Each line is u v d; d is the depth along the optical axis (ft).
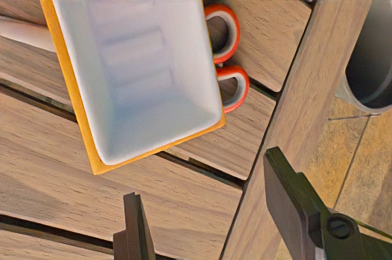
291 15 1.138
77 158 0.955
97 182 0.987
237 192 1.178
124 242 0.519
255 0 1.080
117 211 1.024
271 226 1.254
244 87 1.064
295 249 0.525
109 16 0.838
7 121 0.877
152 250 0.557
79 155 0.956
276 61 1.149
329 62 1.232
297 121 1.222
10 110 0.875
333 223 0.467
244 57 1.102
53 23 0.767
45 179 0.932
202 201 1.130
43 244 0.955
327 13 1.194
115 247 0.516
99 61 0.843
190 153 1.084
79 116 0.808
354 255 0.430
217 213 1.160
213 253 1.180
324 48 1.214
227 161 1.141
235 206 1.184
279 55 1.149
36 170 0.920
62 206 0.961
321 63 1.220
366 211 5.023
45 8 0.759
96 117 0.776
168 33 0.885
